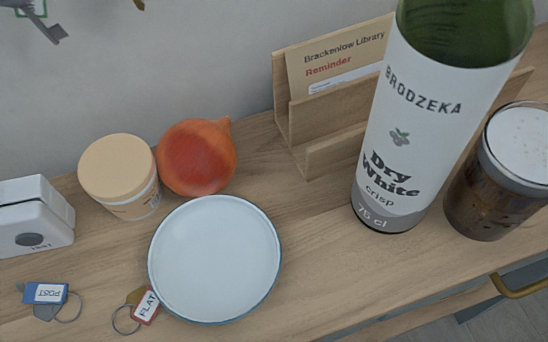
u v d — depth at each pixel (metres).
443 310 0.883
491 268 0.436
